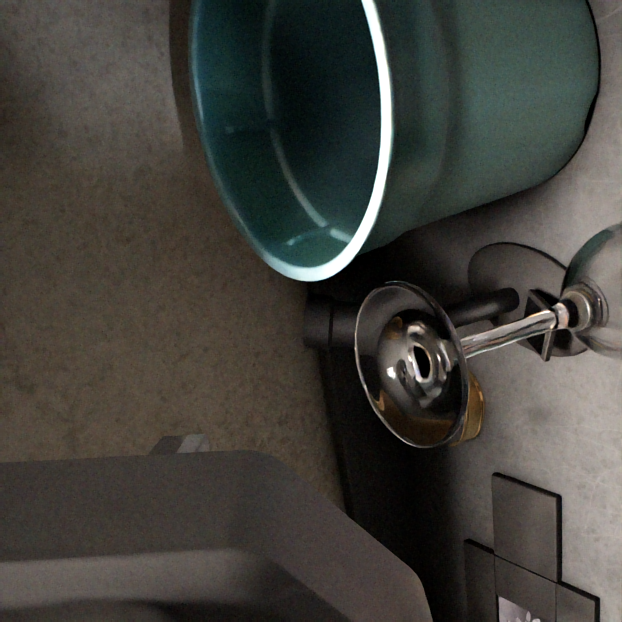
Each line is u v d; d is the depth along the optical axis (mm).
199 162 548
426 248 589
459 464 640
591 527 556
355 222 470
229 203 463
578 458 545
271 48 458
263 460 80
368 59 493
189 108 537
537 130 427
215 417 590
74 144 500
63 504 70
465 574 669
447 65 368
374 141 506
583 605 577
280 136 478
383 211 382
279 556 64
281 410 622
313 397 637
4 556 61
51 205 498
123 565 61
